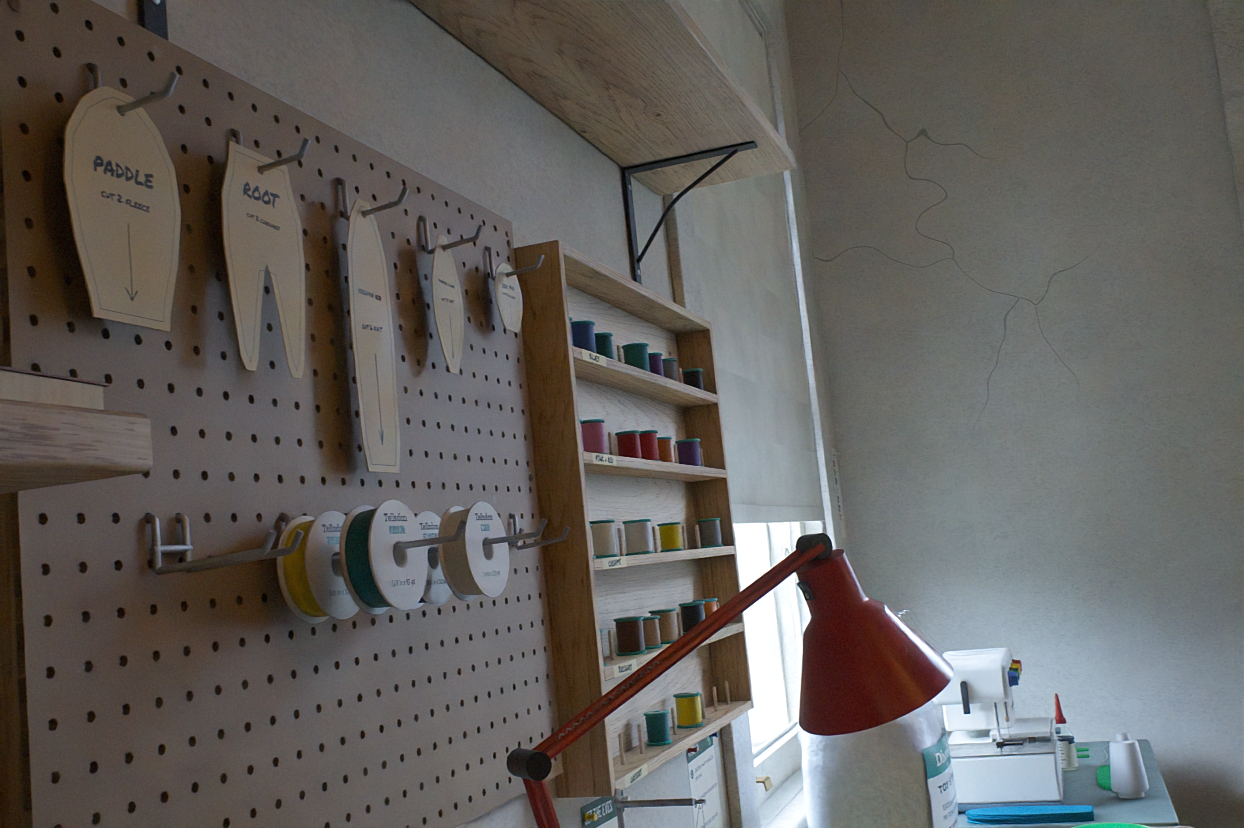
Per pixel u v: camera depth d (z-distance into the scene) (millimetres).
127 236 681
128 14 772
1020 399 2929
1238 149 2796
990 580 2921
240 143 815
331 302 905
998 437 2939
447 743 979
